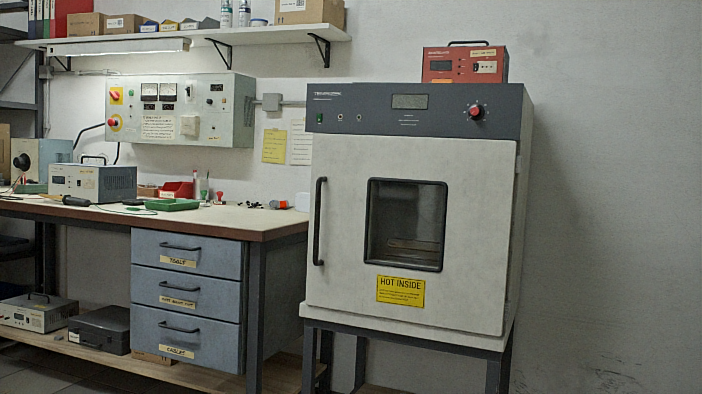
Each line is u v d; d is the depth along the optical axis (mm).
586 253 1924
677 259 1814
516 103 1398
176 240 1762
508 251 1431
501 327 1448
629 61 1834
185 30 2268
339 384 2336
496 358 1488
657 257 1837
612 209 1883
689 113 1774
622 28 1835
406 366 2213
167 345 1804
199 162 2548
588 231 1917
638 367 1880
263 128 2403
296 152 2342
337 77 2252
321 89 1608
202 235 1737
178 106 2364
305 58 2303
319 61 2279
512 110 1403
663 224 1824
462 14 2040
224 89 2267
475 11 2021
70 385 2412
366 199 1570
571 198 1933
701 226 1781
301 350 2398
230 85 2254
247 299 1722
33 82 2948
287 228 1772
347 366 2316
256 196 2438
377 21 2170
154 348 1827
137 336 1853
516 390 2048
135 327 1854
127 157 2717
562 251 1955
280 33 2128
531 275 2002
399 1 2130
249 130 2379
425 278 1521
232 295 1690
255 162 2430
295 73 2325
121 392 2371
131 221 1821
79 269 2897
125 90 2475
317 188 1577
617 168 1869
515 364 2044
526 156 1713
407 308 1547
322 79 2278
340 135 1593
